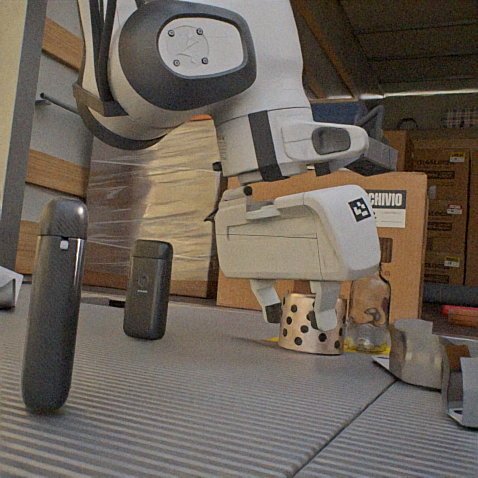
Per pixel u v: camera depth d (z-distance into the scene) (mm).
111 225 1621
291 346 519
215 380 342
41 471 169
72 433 209
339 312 520
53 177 1594
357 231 446
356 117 2652
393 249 1121
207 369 379
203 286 1484
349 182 1164
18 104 1406
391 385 397
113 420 232
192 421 242
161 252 492
